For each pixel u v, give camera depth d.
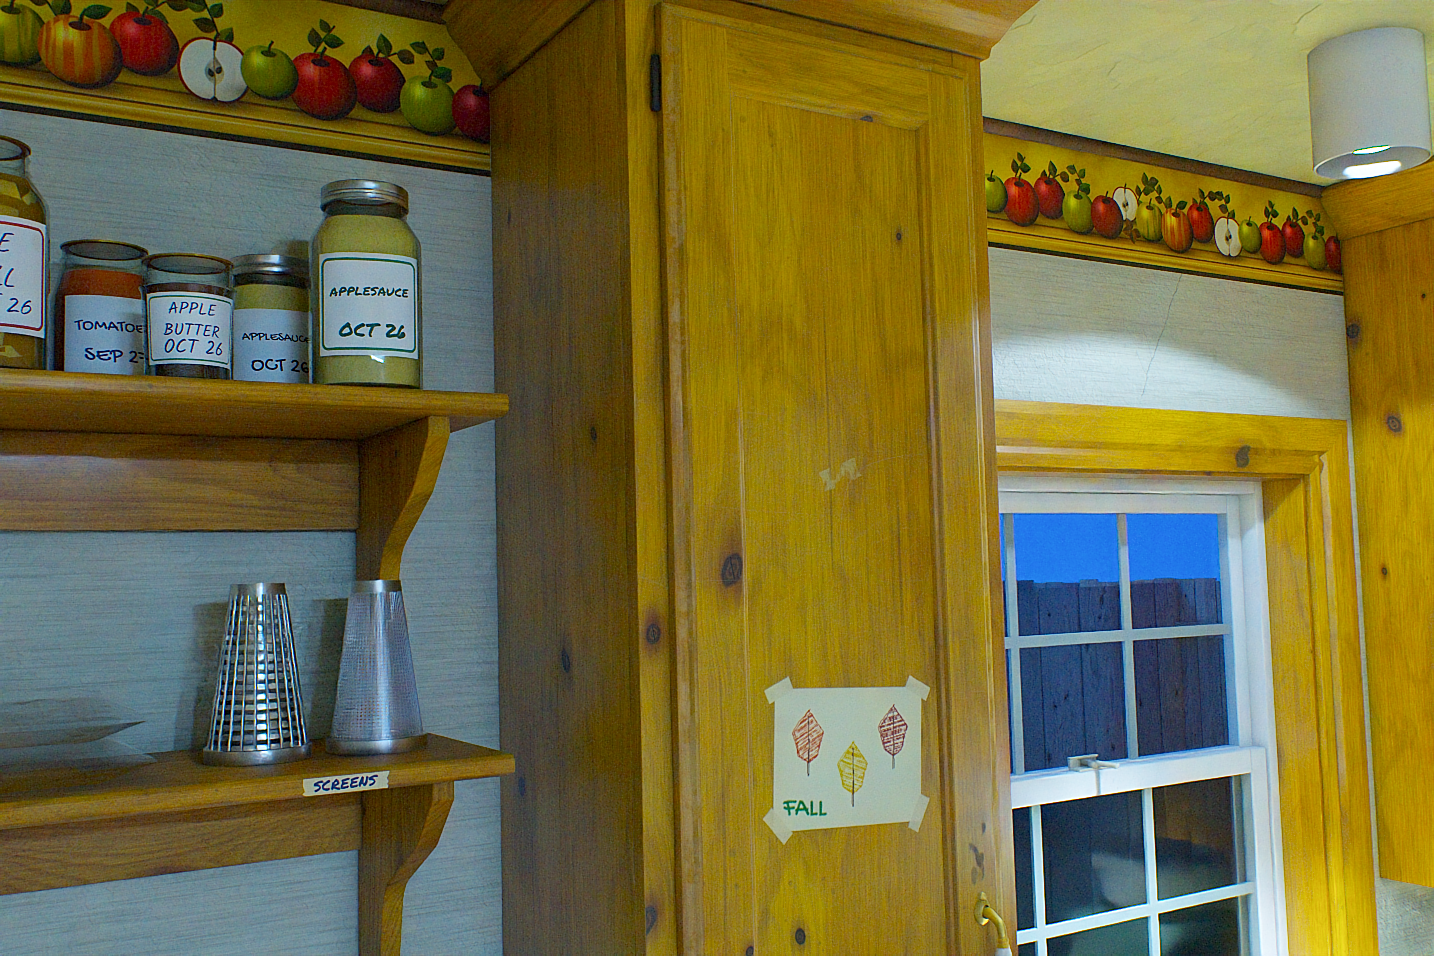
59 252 1.176
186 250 1.232
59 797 0.935
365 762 1.077
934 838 1.223
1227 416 1.939
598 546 1.162
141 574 1.191
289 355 1.175
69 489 1.149
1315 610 2.034
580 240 1.203
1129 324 1.878
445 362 1.353
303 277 1.199
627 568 1.116
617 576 1.130
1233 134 1.847
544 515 1.262
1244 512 2.117
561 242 1.238
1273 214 2.064
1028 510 1.889
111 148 1.205
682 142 1.131
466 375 1.363
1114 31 1.481
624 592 1.119
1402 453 2.052
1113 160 1.886
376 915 1.215
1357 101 1.495
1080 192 1.847
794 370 1.182
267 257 1.178
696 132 1.138
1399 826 2.047
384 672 1.203
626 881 1.108
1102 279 1.857
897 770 1.206
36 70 1.178
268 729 1.086
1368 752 2.084
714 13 1.181
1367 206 2.079
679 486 1.110
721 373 1.132
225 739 1.082
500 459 1.359
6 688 1.130
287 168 1.285
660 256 1.132
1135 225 1.900
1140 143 1.875
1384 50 1.488
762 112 1.186
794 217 1.195
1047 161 1.818
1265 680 2.081
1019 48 1.521
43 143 1.176
